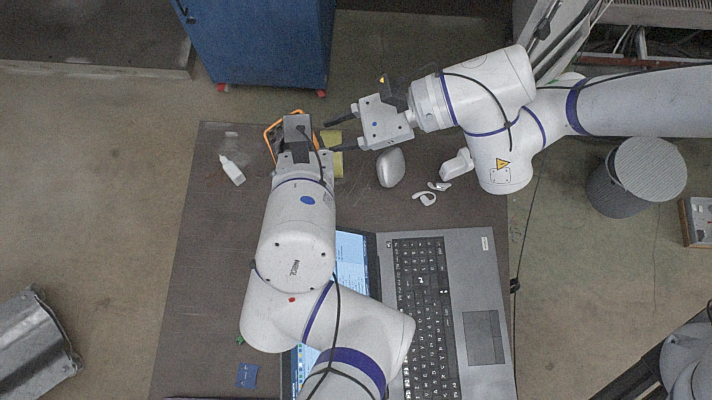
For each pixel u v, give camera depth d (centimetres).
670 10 186.9
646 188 179.4
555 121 84.9
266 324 68.8
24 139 213.8
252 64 194.0
